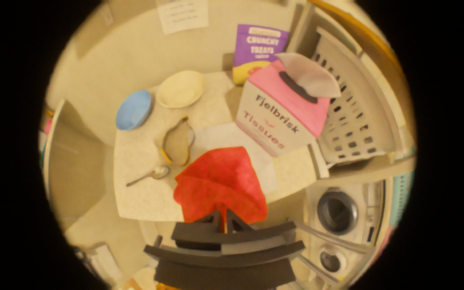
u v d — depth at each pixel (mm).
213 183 161
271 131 158
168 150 213
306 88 118
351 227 275
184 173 196
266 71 126
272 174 207
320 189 709
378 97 55
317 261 472
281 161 217
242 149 206
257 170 208
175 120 236
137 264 281
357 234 206
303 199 907
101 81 160
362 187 302
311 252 632
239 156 192
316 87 105
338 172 611
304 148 229
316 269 233
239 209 122
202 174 197
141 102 237
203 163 203
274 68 131
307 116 107
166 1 71
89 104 187
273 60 206
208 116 242
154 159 205
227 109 250
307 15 96
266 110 135
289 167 213
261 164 213
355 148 146
